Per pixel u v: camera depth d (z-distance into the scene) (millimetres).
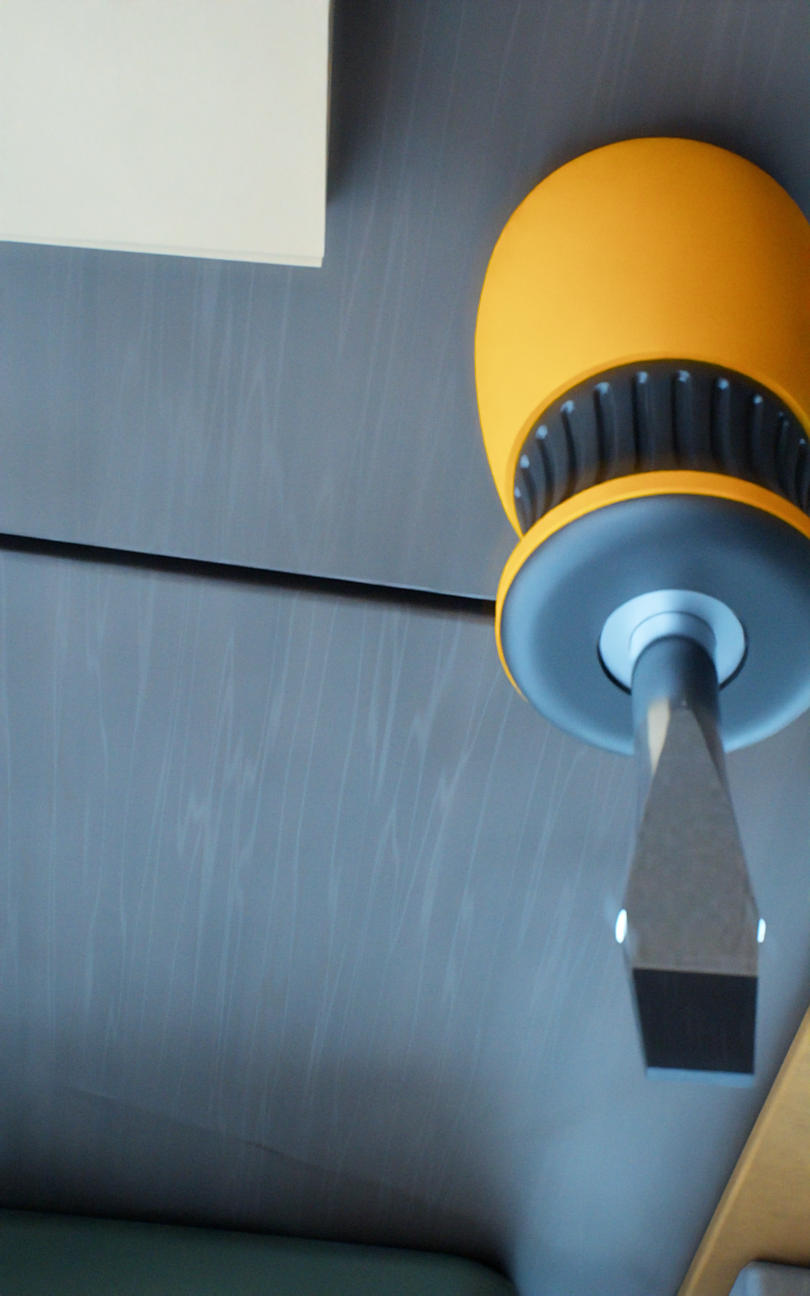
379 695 241
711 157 187
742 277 174
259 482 223
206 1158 297
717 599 157
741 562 154
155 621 236
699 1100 283
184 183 187
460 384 214
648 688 153
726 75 191
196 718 245
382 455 220
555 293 176
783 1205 290
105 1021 280
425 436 218
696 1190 295
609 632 160
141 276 208
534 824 252
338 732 245
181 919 266
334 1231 306
